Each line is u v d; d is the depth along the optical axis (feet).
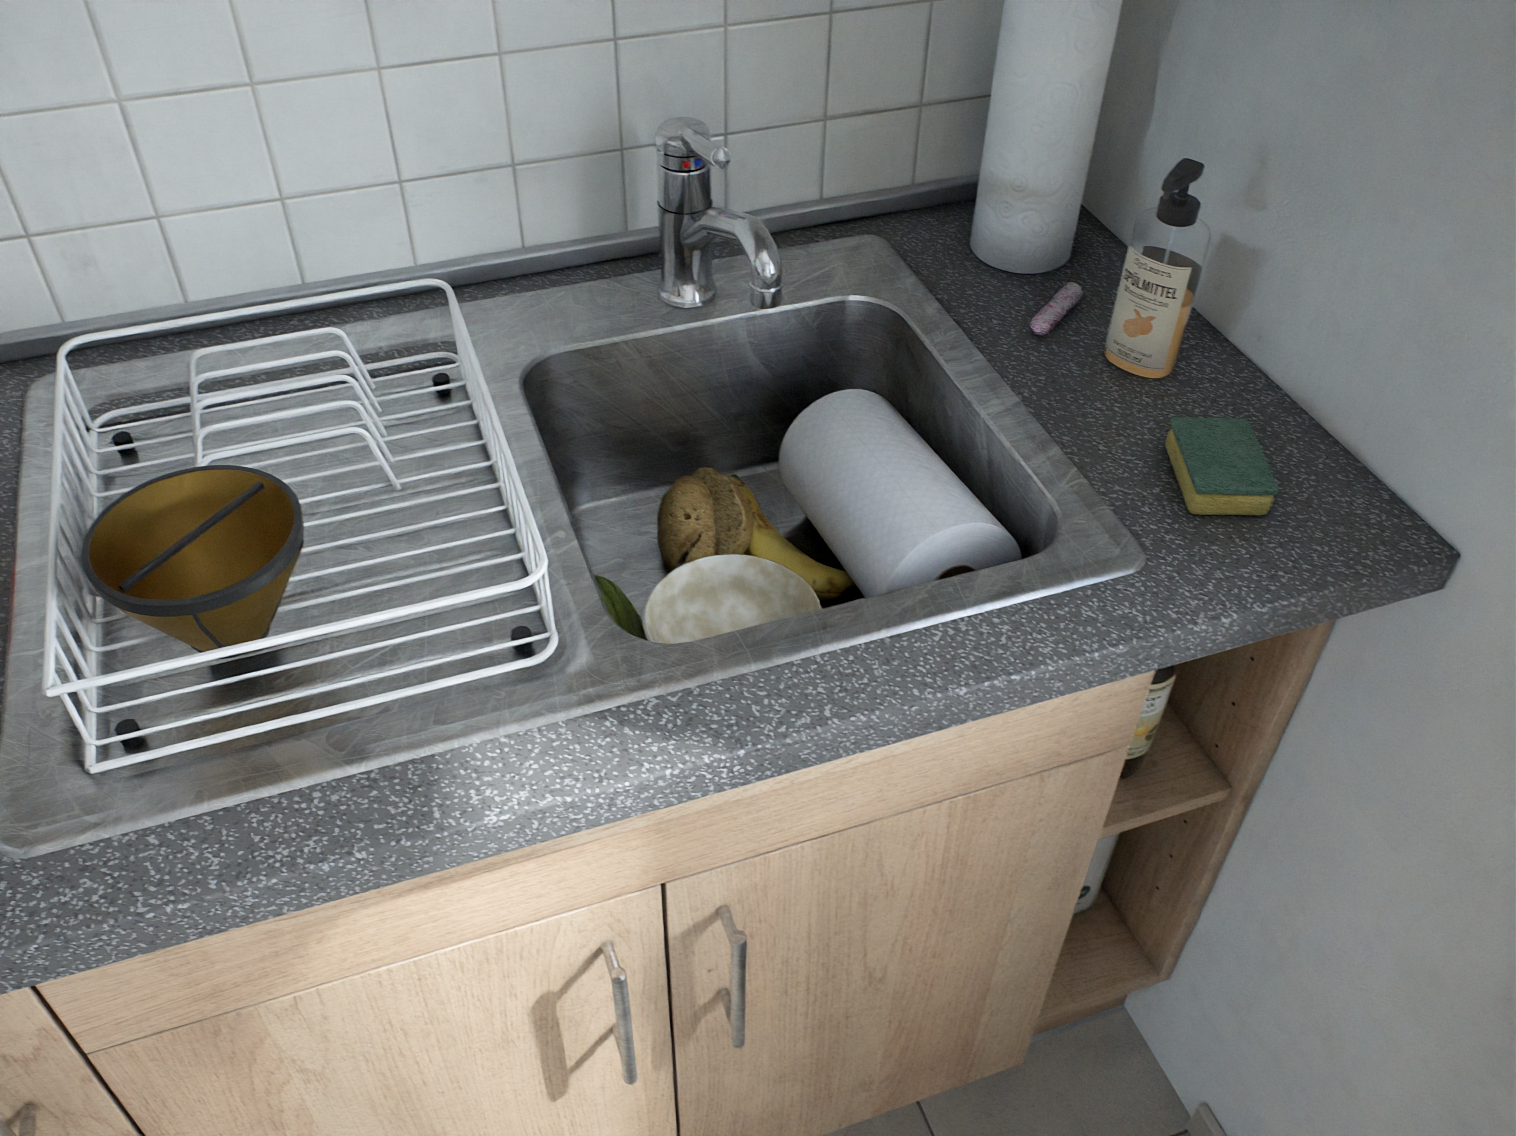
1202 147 3.765
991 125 3.862
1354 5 3.119
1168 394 3.628
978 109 4.242
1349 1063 4.091
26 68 3.227
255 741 2.718
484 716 2.748
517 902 3.009
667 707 2.785
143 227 3.581
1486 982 3.440
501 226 3.942
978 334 3.827
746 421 4.109
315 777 2.625
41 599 2.975
